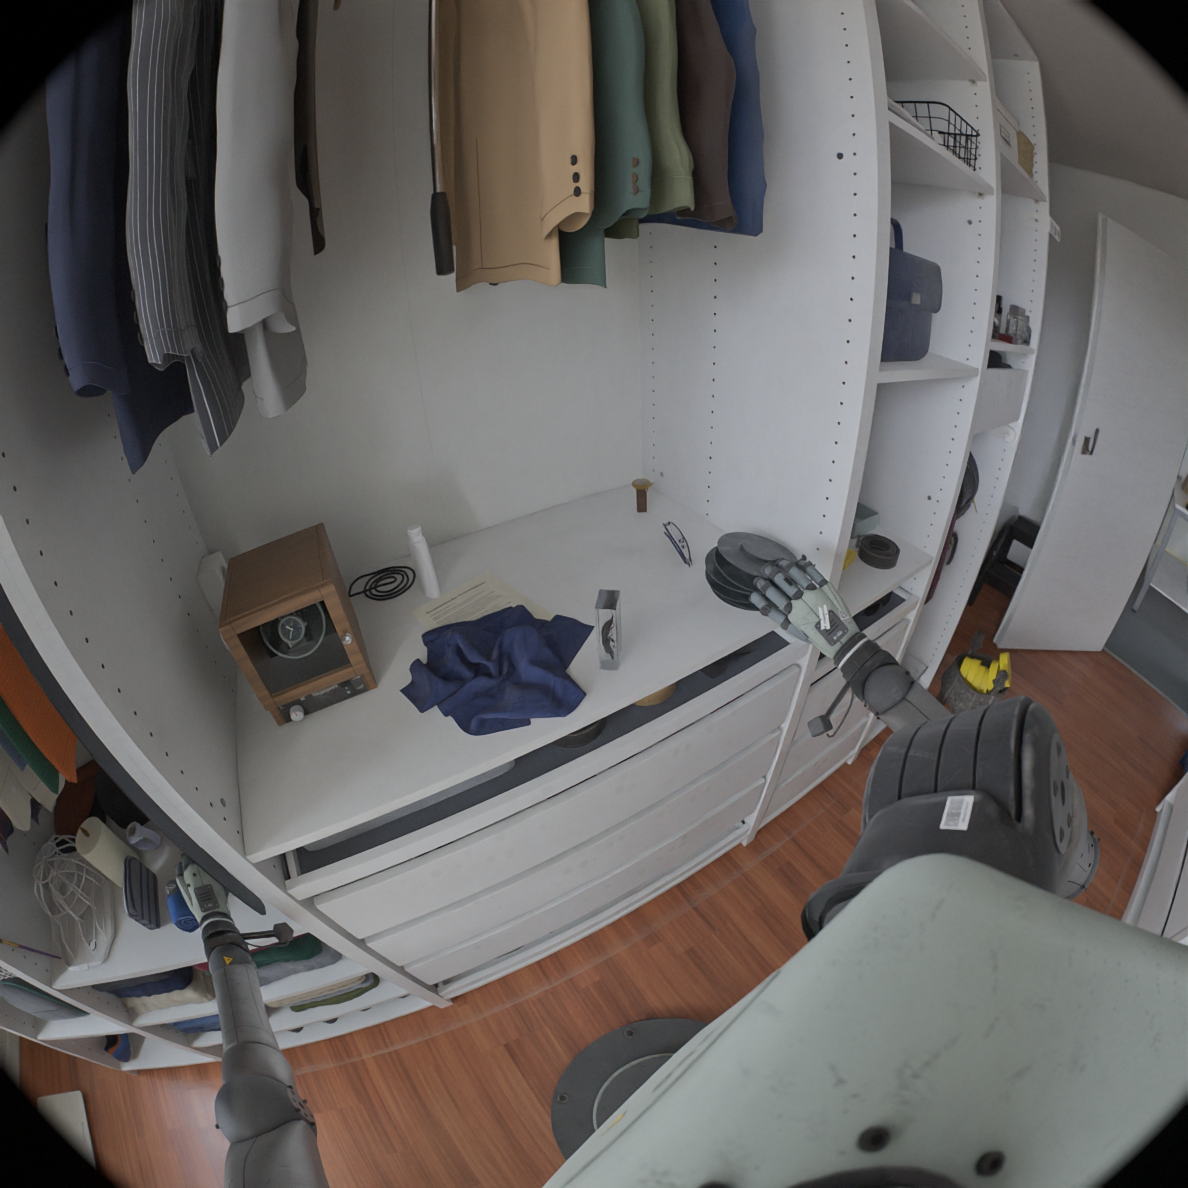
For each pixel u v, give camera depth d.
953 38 0.386
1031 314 0.944
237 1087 0.193
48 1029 0.325
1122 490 1.387
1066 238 1.293
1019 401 1.069
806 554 0.862
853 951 0.099
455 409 0.915
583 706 0.682
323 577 0.597
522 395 0.973
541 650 0.729
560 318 0.923
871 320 0.574
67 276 0.151
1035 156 0.643
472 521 1.060
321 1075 0.784
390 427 0.864
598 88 0.325
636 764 0.804
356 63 0.433
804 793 1.463
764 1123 0.065
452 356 0.856
